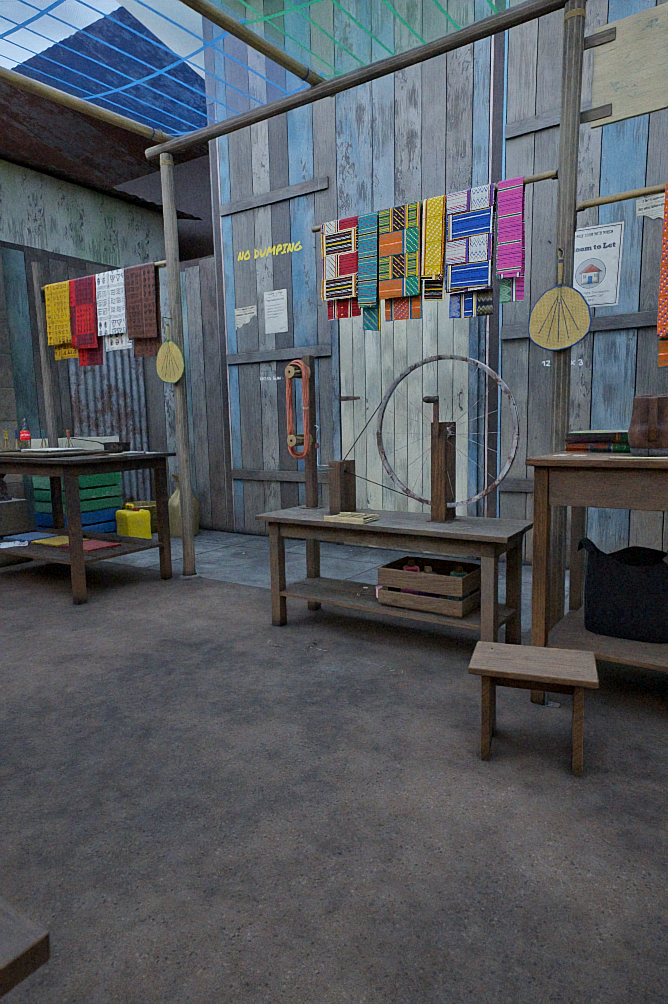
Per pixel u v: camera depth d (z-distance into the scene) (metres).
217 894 1.248
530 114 3.554
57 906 1.232
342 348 4.395
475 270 2.551
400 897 1.229
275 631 2.757
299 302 4.560
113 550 3.488
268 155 4.555
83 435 5.098
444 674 2.262
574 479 1.877
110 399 5.284
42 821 1.491
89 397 5.124
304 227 4.461
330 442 4.556
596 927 1.154
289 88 4.395
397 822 1.450
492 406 3.863
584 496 1.867
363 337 4.293
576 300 2.323
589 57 3.364
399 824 1.443
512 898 1.222
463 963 1.083
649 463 1.739
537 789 1.567
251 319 4.821
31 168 5.157
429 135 3.883
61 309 4.070
